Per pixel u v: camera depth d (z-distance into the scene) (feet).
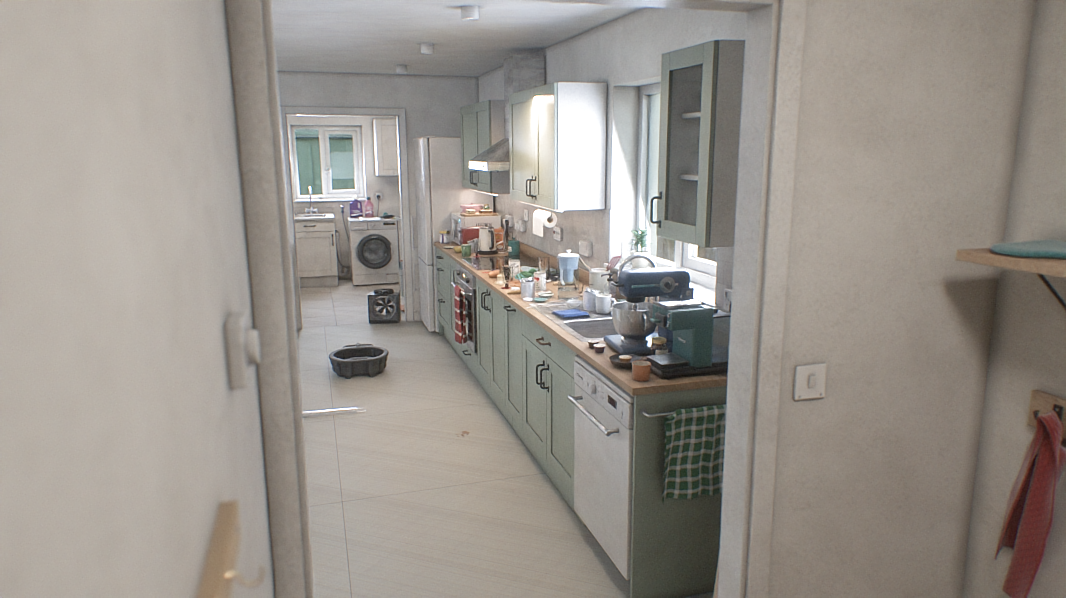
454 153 22.154
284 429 4.687
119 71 1.617
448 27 14.208
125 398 1.479
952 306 6.182
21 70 1.056
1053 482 5.613
